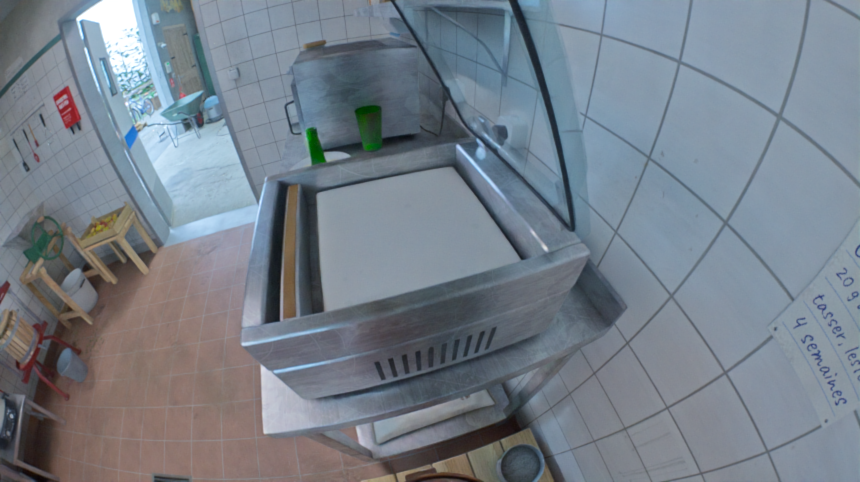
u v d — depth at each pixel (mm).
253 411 1157
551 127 202
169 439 975
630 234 411
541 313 403
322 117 905
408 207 476
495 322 372
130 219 1656
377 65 837
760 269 190
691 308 303
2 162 716
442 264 387
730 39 151
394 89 909
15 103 649
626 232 419
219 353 1372
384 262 394
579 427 616
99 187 1474
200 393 1190
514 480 672
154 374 1227
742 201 206
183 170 3085
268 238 372
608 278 482
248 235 2073
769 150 155
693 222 286
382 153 520
